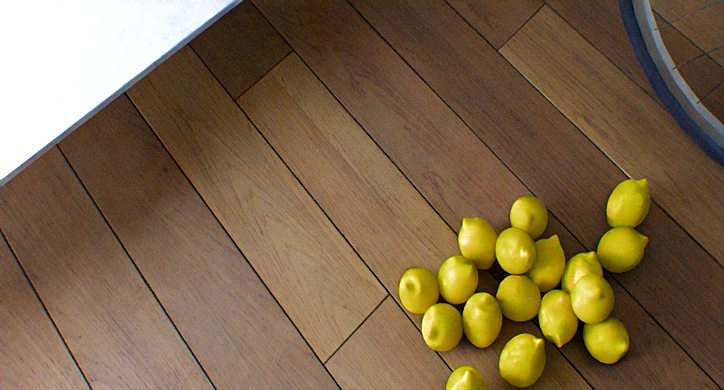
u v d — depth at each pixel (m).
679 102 1.170
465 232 1.063
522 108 1.228
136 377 1.040
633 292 1.081
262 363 1.045
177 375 1.040
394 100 1.240
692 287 1.082
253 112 1.236
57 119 0.951
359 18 1.320
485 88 1.247
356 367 1.040
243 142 1.209
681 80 1.162
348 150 1.199
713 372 1.026
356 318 1.071
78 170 1.192
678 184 1.158
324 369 1.040
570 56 1.273
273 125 1.223
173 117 1.234
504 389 1.022
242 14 1.330
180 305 1.086
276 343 1.058
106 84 0.974
